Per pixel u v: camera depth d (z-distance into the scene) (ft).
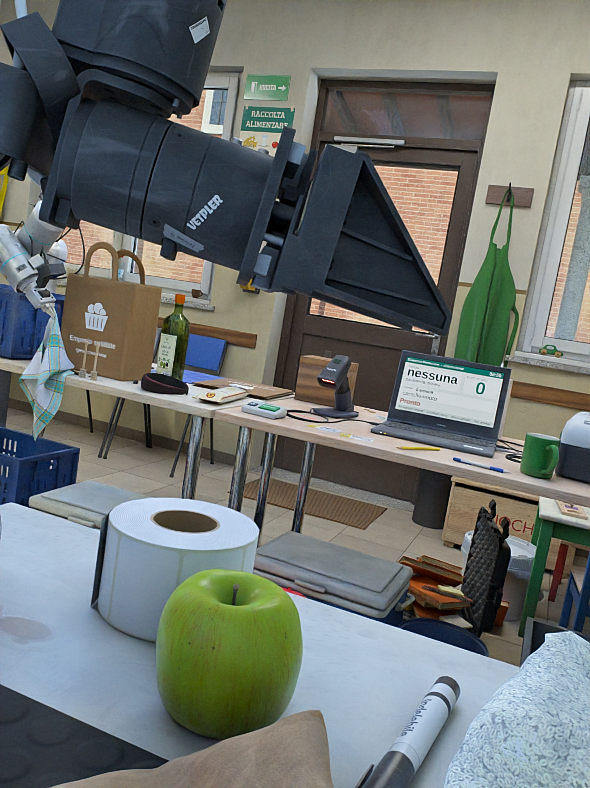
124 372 6.741
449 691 1.219
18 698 1.052
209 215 1.078
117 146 1.046
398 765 0.983
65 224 1.112
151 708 1.106
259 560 6.253
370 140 13.371
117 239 15.425
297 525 7.860
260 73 13.637
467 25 12.105
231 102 14.172
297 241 1.012
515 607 8.588
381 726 1.159
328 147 0.997
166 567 1.293
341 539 10.737
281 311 14.238
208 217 1.080
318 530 10.994
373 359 13.823
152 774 0.885
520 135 11.879
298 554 6.434
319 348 14.245
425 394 6.695
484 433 6.466
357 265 1.097
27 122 1.034
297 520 7.855
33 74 1.010
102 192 1.067
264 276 1.089
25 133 1.037
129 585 1.317
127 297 6.660
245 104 13.797
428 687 1.310
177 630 1.032
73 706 1.079
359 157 1.003
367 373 13.887
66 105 1.073
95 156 1.044
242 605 1.119
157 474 12.766
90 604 1.424
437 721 1.128
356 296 1.104
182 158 1.062
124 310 6.684
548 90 11.669
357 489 14.069
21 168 1.055
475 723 0.493
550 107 11.673
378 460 13.863
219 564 1.323
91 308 6.844
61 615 1.359
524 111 11.832
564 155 11.918
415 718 1.114
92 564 1.624
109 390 6.311
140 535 1.321
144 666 1.225
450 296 13.065
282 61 13.447
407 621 6.088
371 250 1.096
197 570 1.303
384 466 13.823
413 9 12.441
